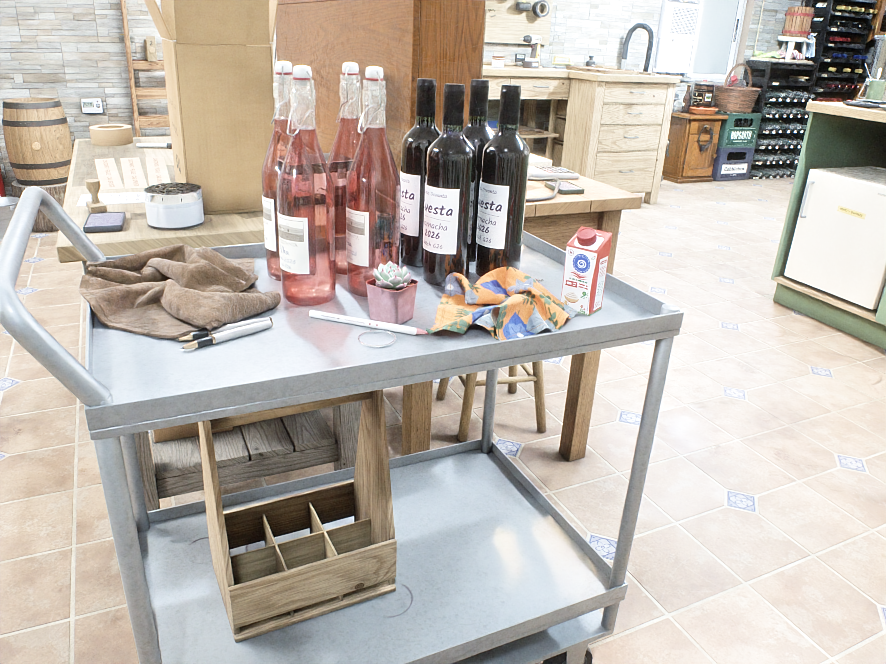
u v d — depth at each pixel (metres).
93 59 3.887
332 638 1.056
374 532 1.179
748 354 2.618
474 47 1.322
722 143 5.724
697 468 1.905
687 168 5.664
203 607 1.100
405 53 1.303
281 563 1.084
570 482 1.823
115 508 0.707
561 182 1.668
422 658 1.002
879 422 2.174
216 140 1.294
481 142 1.113
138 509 1.234
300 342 0.868
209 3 1.187
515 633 1.073
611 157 4.616
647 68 5.129
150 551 1.210
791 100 5.899
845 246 2.775
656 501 1.760
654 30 5.397
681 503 1.756
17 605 1.352
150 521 1.278
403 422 1.666
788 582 1.505
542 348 0.867
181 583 1.145
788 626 1.388
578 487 1.804
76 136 3.999
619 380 2.376
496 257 1.095
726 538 1.636
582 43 5.176
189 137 1.271
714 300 3.150
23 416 2.000
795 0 5.883
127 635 1.302
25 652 1.251
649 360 2.533
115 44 3.903
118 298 0.917
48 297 2.854
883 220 2.615
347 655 1.028
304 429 1.603
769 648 1.335
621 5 5.186
